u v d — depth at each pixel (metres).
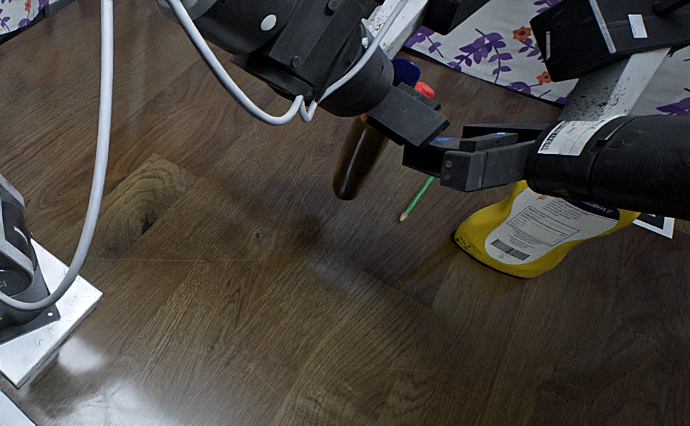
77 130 0.675
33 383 0.452
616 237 0.543
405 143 0.378
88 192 0.602
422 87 0.672
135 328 0.485
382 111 0.342
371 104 0.339
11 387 0.450
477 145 0.298
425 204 0.579
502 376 0.448
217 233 0.558
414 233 0.552
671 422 0.419
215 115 0.689
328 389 0.443
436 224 0.560
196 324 0.487
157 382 0.451
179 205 0.585
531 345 0.466
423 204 0.579
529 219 0.461
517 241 0.482
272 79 0.257
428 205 0.578
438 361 0.458
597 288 0.503
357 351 0.466
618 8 0.244
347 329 0.480
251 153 0.639
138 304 0.502
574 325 0.478
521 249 0.484
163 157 0.638
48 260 0.521
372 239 0.548
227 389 0.445
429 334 0.475
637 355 0.457
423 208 0.575
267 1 0.218
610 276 0.512
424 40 0.762
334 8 0.230
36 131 0.675
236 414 0.431
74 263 0.162
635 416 0.423
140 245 0.549
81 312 0.481
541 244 0.468
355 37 0.276
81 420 0.430
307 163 0.626
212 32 0.233
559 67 0.265
